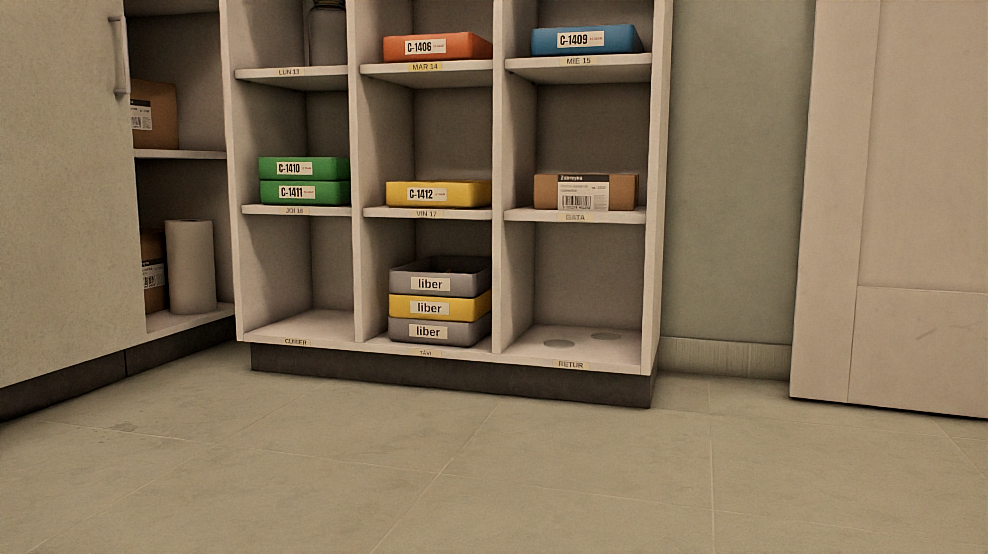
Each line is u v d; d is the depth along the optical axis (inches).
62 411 53.05
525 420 51.55
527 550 34.09
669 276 63.05
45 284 50.53
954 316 51.24
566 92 62.23
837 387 54.77
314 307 72.55
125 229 57.34
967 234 50.70
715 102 59.89
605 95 61.33
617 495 39.83
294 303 69.13
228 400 55.69
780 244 60.05
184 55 72.46
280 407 54.12
